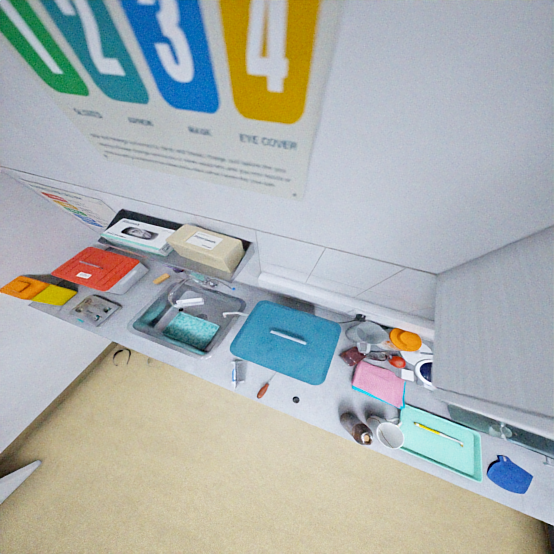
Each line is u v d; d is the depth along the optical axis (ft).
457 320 1.044
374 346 2.849
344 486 3.937
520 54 0.484
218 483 3.943
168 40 0.680
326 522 3.664
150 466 4.075
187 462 4.116
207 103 0.832
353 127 0.744
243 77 0.706
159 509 3.735
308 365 1.914
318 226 1.356
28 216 2.703
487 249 1.063
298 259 1.884
